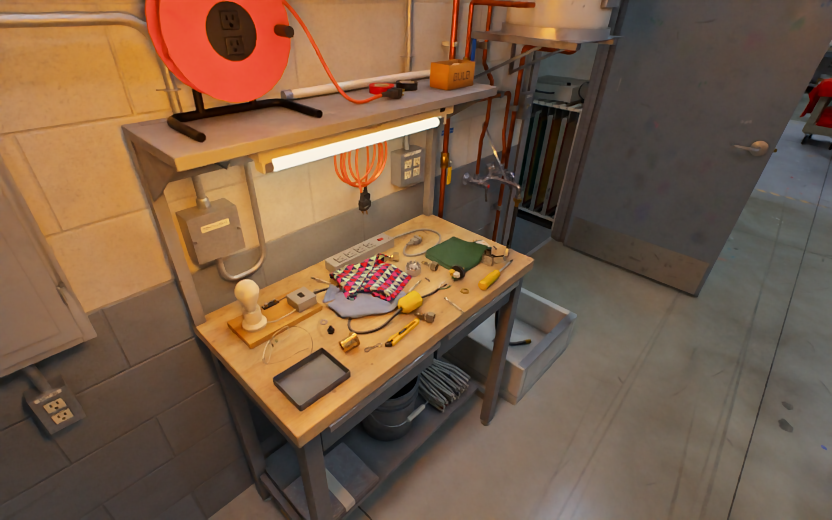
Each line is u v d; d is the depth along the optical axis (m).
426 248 1.478
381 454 1.577
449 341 1.273
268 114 0.933
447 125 1.571
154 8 0.734
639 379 2.187
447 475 1.724
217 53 0.784
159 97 0.899
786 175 4.803
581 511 1.622
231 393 1.254
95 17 0.750
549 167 3.441
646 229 2.824
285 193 1.230
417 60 1.399
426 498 1.644
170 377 1.196
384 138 1.101
